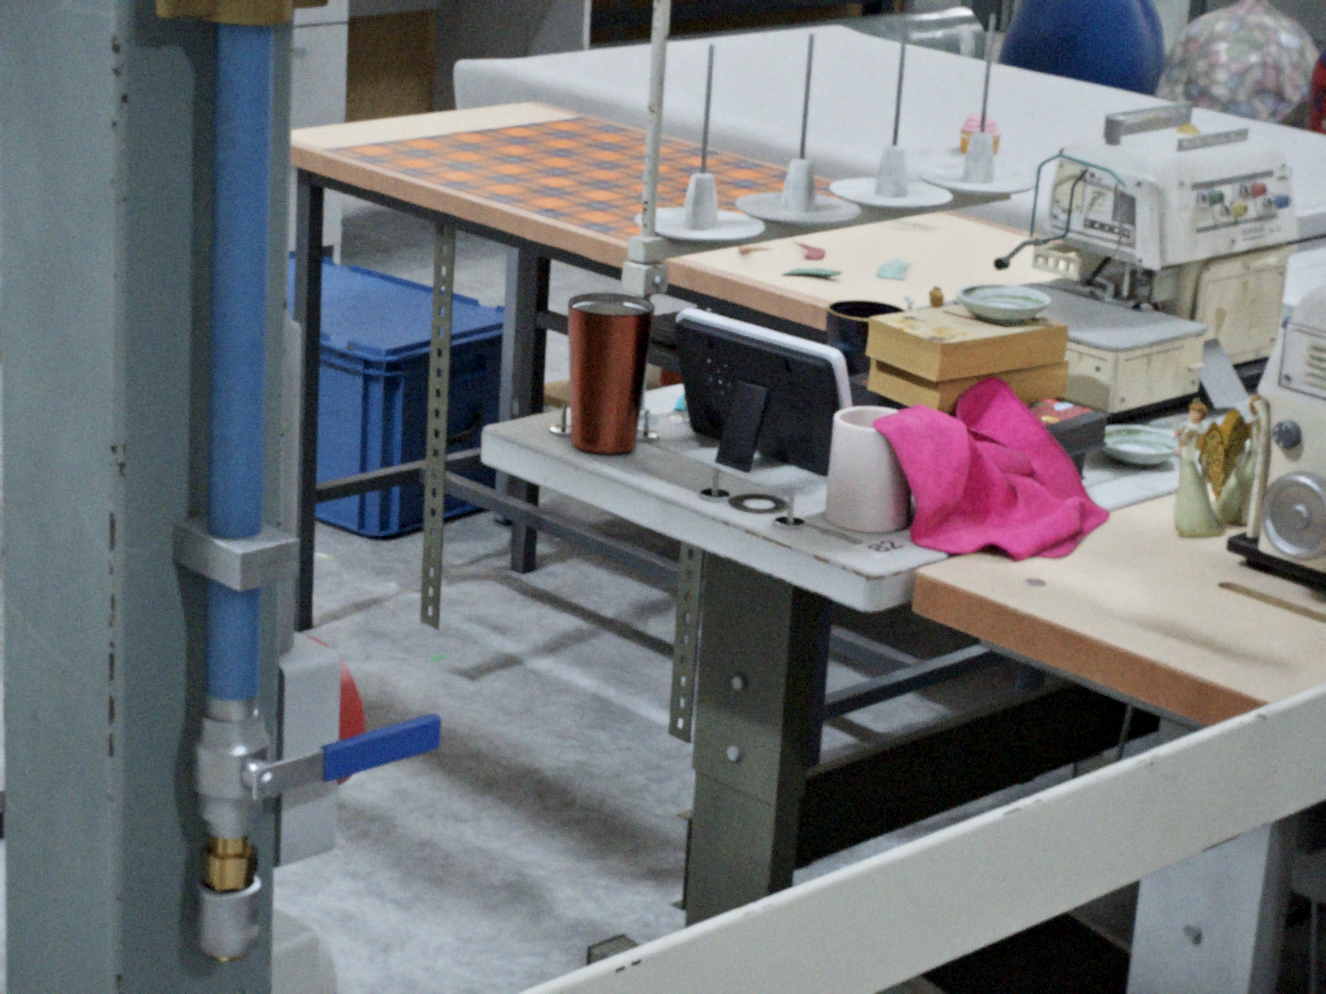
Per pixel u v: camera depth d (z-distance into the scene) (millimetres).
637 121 4697
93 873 1180
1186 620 2672
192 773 1166
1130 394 3199
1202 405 2873
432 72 7468
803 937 433
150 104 1085
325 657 1218
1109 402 3179
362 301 5283
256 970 1236
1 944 3594
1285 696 2510
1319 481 2677
